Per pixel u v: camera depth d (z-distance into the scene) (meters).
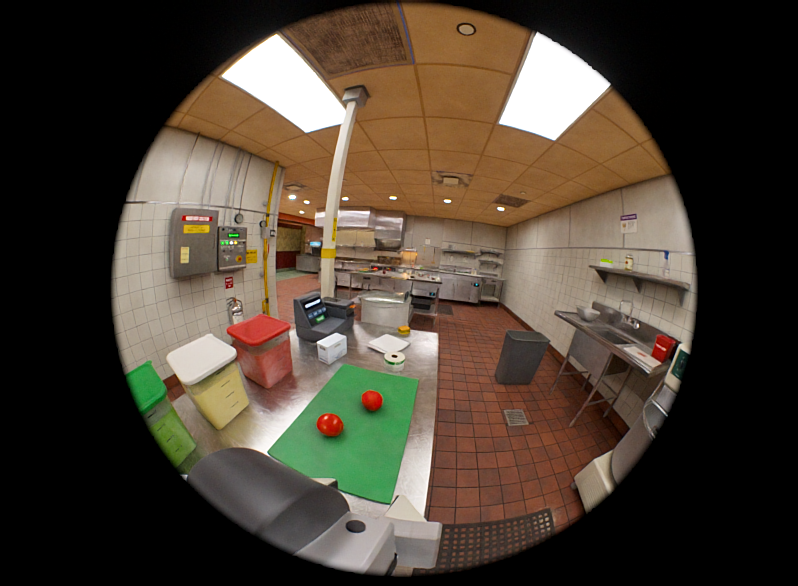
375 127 1.341
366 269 4.007
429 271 5.264
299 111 0.936
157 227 0.571
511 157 1.508
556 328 2.469
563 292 2.405
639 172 0.522
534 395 1.556
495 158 1.633
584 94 0.296
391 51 0.441
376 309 1.216
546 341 1.619
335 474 0.242
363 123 1.266
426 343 0.951
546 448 0.850
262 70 0.338
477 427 1.239
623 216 1.031
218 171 1.083
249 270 1.932
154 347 0.576
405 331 1.043
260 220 1.956
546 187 1.919
